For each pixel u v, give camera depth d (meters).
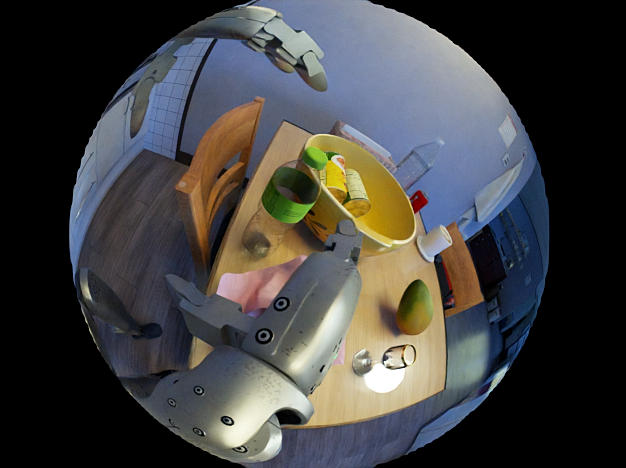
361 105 0.889
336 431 0.746
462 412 0.611
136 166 0.989
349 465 0.472
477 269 3.635
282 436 0.624
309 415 0.062
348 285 0.105
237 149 0.506
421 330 0.375
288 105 0.928
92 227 0.609
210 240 1.080
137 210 0.887
